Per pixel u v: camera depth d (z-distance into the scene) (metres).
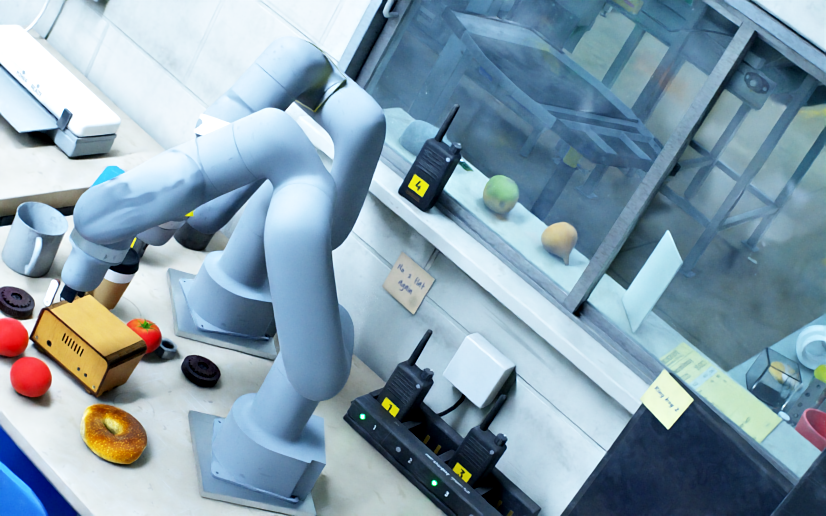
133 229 1.672
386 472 2.092
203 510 1.822
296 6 2.314
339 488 2.004
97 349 1.870
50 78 2.361
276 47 1.878
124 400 1.933
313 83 1.921
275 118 1.671
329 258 1.643
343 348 1.705
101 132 2.341
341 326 1.693
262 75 1.873
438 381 2.268
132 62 2.545
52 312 1.890
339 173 1.953
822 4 1.821
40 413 1.822
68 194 2.255
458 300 2.223
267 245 1.636
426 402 2.288
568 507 1.993
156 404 1.961
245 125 1.675
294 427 1.868
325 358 1.693
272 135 1.663
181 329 2.123
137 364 1.942
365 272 2.317
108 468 1.799
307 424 1.942
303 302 1.652
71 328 1.881
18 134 2.312
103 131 2.343
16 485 1.604
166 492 1.816
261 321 2.183
